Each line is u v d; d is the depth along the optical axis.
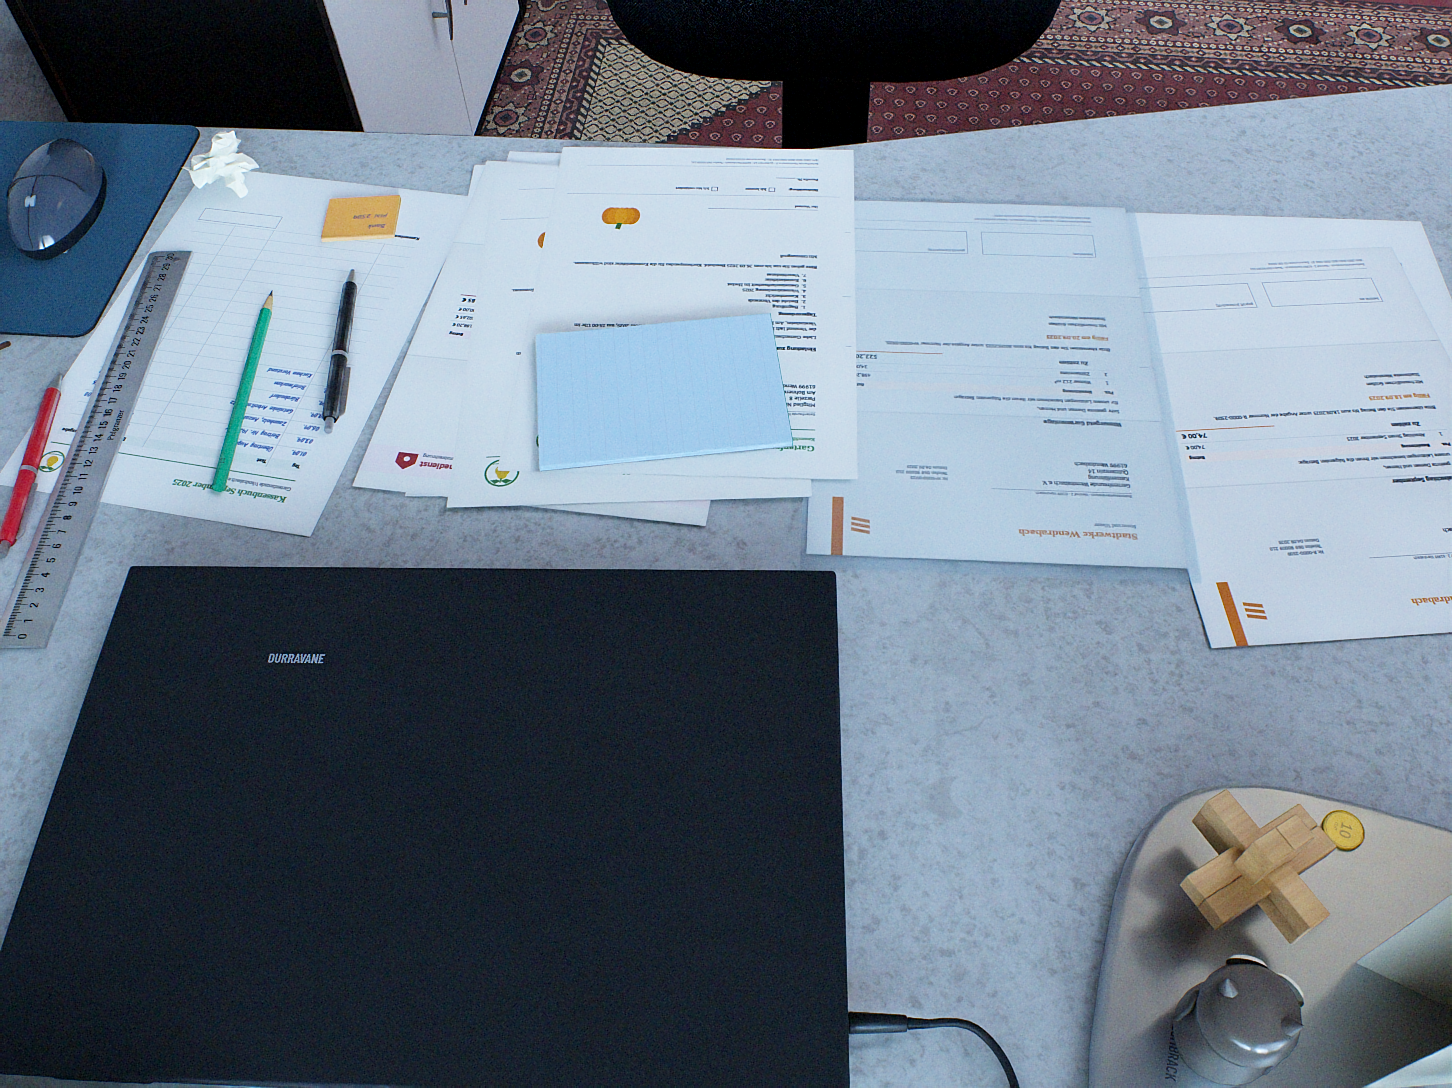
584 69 2.180
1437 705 0.622
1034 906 0.569
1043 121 2.072
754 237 0.824
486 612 0.637
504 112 2.114
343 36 1.484
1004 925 0.564
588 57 2.200
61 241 0.823
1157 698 0.628
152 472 0.725
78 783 0.587
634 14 1.157
